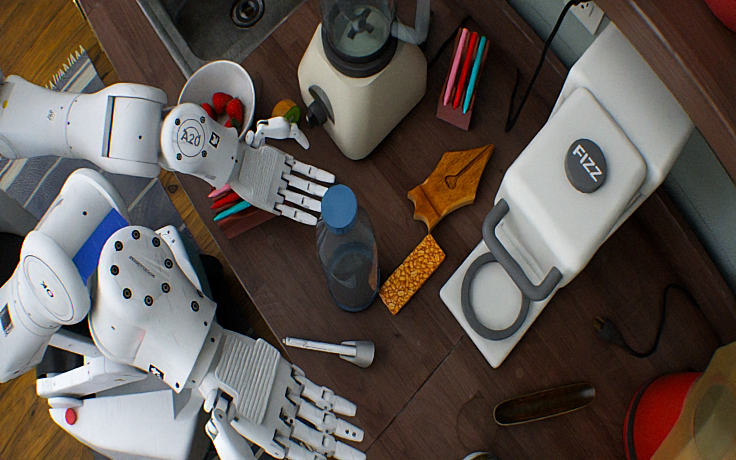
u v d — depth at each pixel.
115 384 1.277
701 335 0.851
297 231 0.910
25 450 1.685
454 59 0.918
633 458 0.773
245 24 1.198
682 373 0.725
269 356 0.517
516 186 0.456
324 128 0.932
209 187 0.932
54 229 0.410
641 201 0.523
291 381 0.529
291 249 0.902
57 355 1.317
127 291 0.418
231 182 0.777
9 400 1.731
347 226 0.612
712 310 0.829
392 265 0.893
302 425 0.517
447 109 0.917
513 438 0.823
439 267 0.891
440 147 0.942
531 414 0.824
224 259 1.858
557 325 0.864
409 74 0.864
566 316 0.867
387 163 0.936
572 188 0.452
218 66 0.923
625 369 0.843
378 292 0.874
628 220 0.905
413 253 0.883
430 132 0.949
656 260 0.887
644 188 0.489
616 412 0.826
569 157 0.450
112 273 0.415
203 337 0.458
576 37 0.844
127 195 1.916
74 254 0.413
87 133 0.659
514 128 0.949
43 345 0.564
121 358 0.470
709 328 0.854
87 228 0.430
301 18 1.012
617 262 0.887
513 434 0.824
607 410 0.828
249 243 0.906
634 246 0.894
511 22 0.906
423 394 0.843
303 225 0.912
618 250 0.892
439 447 0.822
